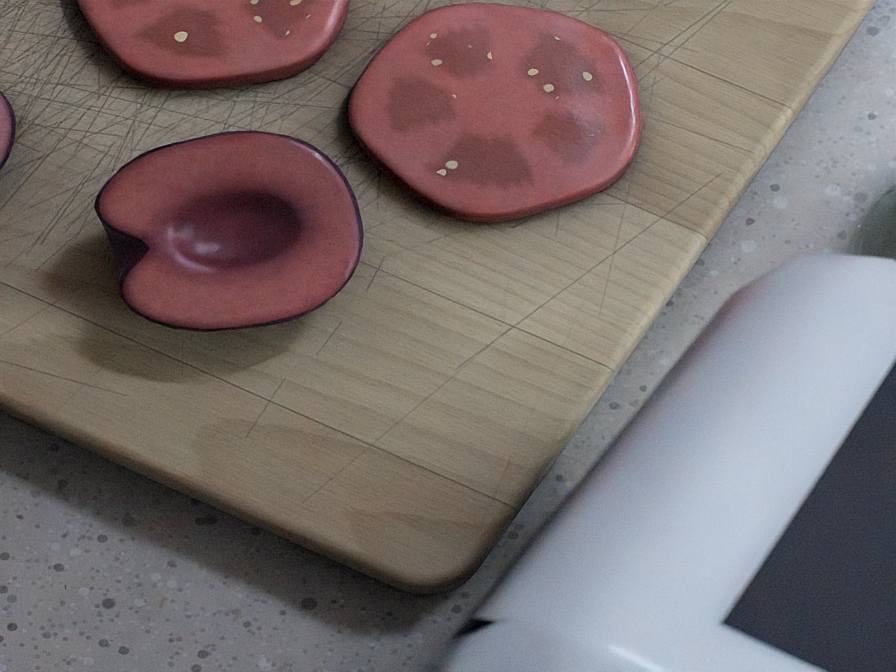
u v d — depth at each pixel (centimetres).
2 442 50.1
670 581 22.1
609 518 23.0
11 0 51.1
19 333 48.6
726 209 49.7
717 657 21.5
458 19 50.2
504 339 48.6
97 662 48.6
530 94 49.7
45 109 50.3
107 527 49.5
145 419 48.0
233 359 48.5
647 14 51.0
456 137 49.3
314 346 48.6
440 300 48.9
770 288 26.9
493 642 21.6
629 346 48.7
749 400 24.8
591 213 49.5
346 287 49.0
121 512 49.6
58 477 49.9
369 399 48.2
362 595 49.1
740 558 22.6
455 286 49.0
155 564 49.3
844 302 26.4
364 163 49.9
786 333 25.9
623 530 22.8
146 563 49.3
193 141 46.6
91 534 49.5
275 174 46.6
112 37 50.1
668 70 50.6
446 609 49.0
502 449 47.9
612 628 21.5
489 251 49.2
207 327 46.9
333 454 47.8
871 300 26.5
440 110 49.5
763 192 52.0
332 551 47.4
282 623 48.9
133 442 47.9
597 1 51.1
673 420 24.5
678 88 50.5
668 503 23.2
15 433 50.2
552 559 22.7
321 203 46.6
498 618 22.0
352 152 49.9
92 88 50.4
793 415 24.5
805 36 50.9
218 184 46.6
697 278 51.3
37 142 50.0
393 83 49.7
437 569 47.0
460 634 22.4
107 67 50.6
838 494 23.6
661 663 21.2
